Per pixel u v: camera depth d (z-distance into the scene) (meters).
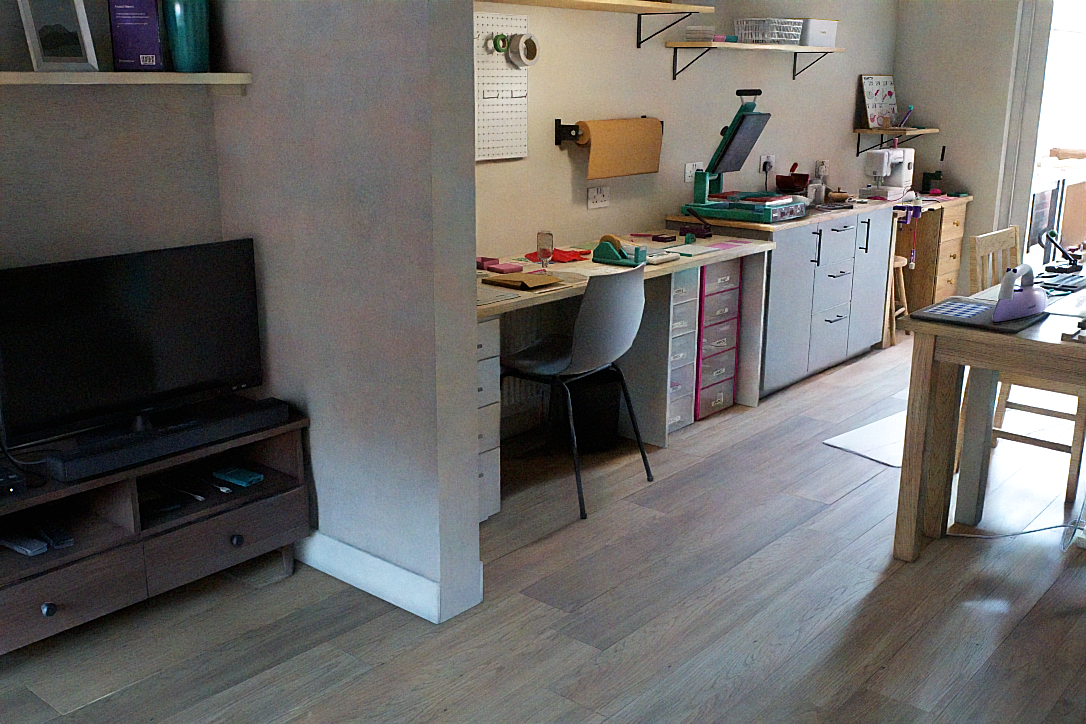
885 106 6.456
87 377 2.725
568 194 4.413
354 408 2.958
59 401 2.680
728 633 2.852
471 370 2.815
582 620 2.915
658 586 3.111
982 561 3.287
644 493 3.801
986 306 3.219
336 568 3.134
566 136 4.258
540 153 4.237
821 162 6.060
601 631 2.858
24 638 2.522
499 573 3.185
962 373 3.329
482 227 4.057
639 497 3.765
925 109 6.513
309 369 3.057
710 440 4.354
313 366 3.042
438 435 2.762
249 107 3.001
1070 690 2.600
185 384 2.944
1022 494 3.816
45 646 2.762
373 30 2.622
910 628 2.886
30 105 2.720
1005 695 2.577
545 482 3.895
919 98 6.524
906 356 5.679
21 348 2.585
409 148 2.620
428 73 2.530
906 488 3.237
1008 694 2.581
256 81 2.958
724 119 5.223
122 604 2.704
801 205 4.852
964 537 3.457
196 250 2.900
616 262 3.983
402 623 2.892
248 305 3.056
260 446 3.190
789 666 2.696
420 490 2.844
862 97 6.336
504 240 4.163
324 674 2.644
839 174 6.279
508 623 2.896
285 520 3.057
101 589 2.653
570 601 3.019
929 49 6.430
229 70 3.028
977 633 2.863
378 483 2.954
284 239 3.015
